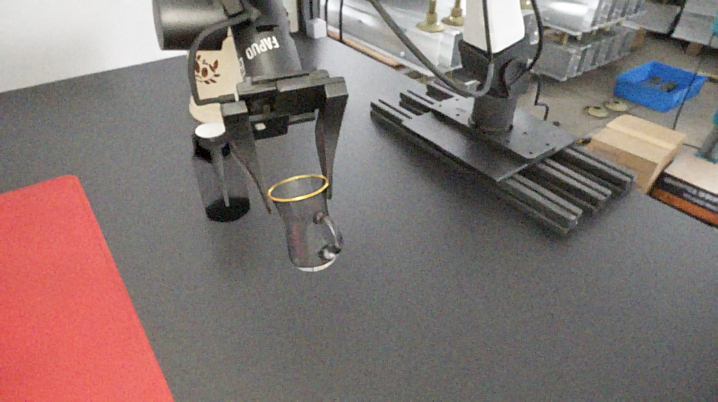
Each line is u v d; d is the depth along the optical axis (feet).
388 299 1.581
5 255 1.716
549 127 2.334
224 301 1.564
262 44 1.331
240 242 1.798
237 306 1.548
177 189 2.068
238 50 1.375
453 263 1.723
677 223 1.927
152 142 2.391
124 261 1.707
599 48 9.392
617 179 2.029
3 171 2.162
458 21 6.923
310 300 1.572
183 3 1.252
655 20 11.684
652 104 8.733
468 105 2.449
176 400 1.283
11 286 1.597
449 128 2.311
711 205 5.220
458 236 1.843
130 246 1.771
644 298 1.600
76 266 1.676
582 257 1.758
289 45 1.374
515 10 1.833
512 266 1.714
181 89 2.915
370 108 2.739
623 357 1.412
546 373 1.365
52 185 2.071
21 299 1.552
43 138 2.408
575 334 1.477
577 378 1.353
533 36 8.015
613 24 10.293
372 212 1.957
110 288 1.596
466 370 1.369
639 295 1.611
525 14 7.483
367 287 1.623
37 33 2.808
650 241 1.835
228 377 1.341
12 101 2.747
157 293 1.588
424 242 1.812
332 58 3.380
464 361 1.393
